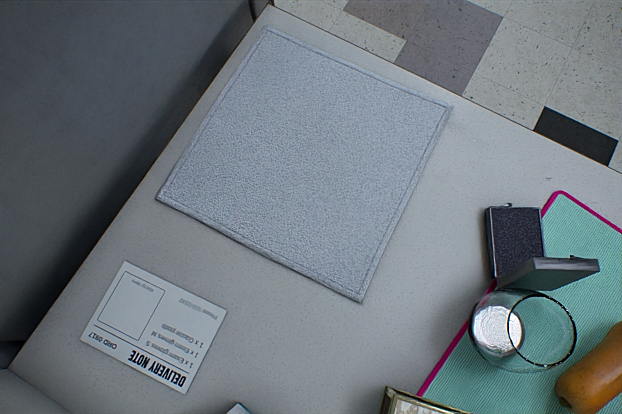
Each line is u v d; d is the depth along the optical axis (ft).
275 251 1.636
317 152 1.743
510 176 1.723
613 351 1.393
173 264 1.638
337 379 1.524
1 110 1.099
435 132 1.763
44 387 1.525
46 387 1.525
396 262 1.634
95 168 1.536
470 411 1.482
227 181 1.713
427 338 1.559
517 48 5.303
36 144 1.251
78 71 1.258
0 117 1.106
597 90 5.140
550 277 1.345
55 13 1.102
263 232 1.656
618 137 4.975
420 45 5.325
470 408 1.484
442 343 1.554
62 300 1.606
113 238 1.667
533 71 5.215
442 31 5.377
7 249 1.349
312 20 5.435
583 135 4.985
